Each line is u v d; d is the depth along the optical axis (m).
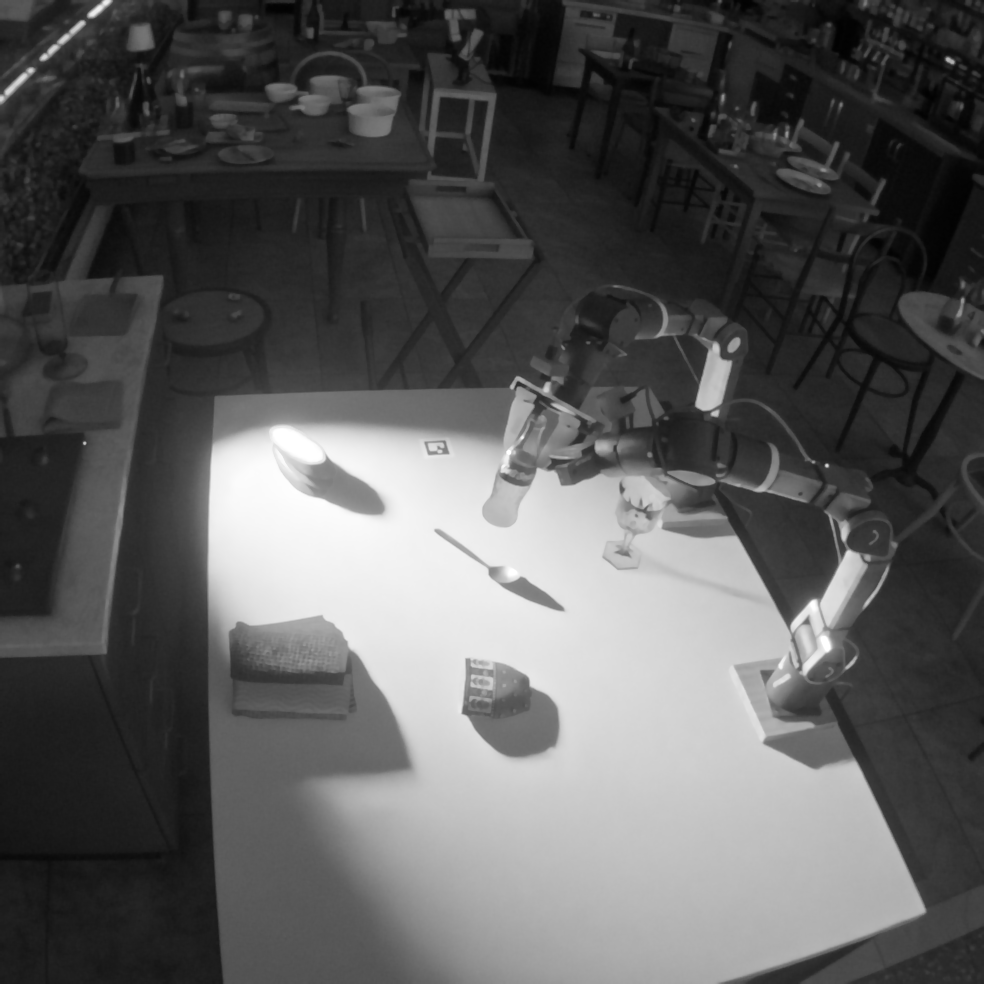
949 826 2.010
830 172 3.702
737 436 0.889
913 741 2.223
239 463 1.506
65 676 1.177
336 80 3.521
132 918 1.625
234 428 1.577
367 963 0.894
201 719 2.036
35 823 1.502
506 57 6.621
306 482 1.456
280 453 1.470
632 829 1.067
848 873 1.034
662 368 3.526
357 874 0.979
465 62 4.172
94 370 1.583
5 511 1.246
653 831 1.068
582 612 1.345
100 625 1.141
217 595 1.277
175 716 1.881
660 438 0.920
